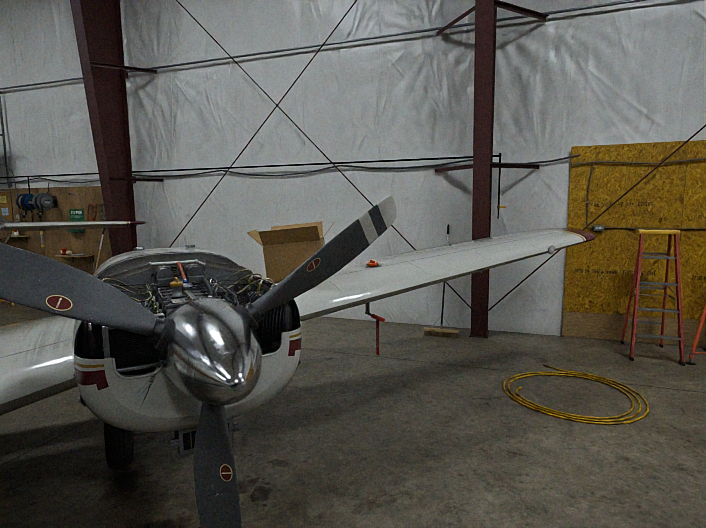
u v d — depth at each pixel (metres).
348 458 3.123
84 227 7.063
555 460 3.078
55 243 8.877
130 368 1.696
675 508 2.589
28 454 3.222
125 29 7.779
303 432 3.488
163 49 7.587
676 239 4.944
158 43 7.603
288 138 6.996
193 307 1.602
